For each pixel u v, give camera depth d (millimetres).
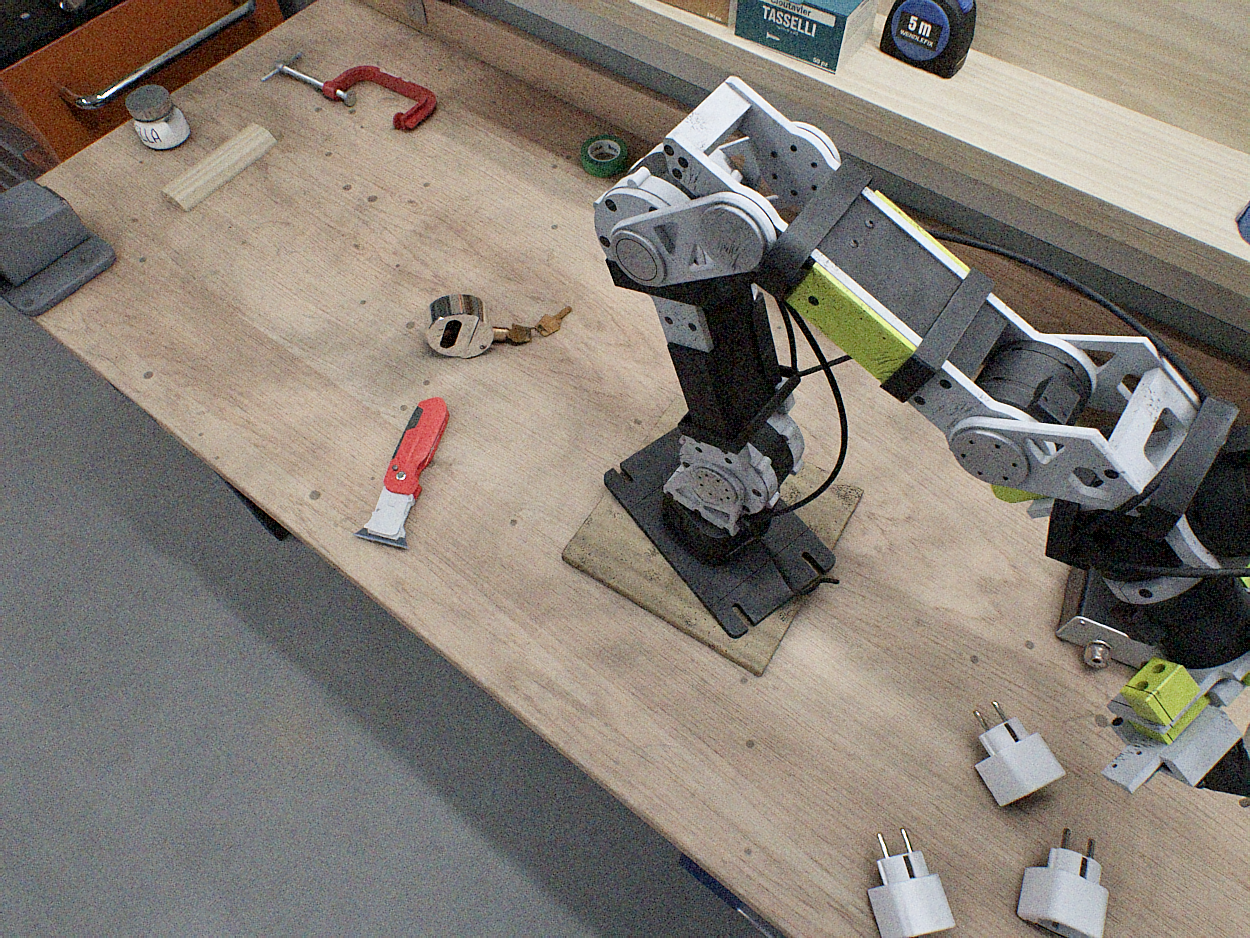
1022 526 837
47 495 1918
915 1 711
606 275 1023
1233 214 653
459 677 1680
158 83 1378
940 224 958
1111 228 661
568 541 840
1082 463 421
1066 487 440
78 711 1662
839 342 472
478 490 873
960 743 732
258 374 957
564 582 818
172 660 1711
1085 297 897
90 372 2097
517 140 1154
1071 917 616
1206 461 400
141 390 949
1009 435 438
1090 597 743
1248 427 401
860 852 690
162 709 1660
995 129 710
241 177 1129
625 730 744
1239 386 855
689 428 643
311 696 1667
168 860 1519
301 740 1623
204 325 996
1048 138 703
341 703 1658
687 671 770
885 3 789
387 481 858
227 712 1654
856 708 750
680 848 717
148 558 1830
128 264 1051
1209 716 476
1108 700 748
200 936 1456
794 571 792
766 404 635
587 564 811
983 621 788
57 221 1011
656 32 806
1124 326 889
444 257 1044
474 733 1623
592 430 908
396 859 1512
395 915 1466
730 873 684
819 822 702
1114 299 895
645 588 797
